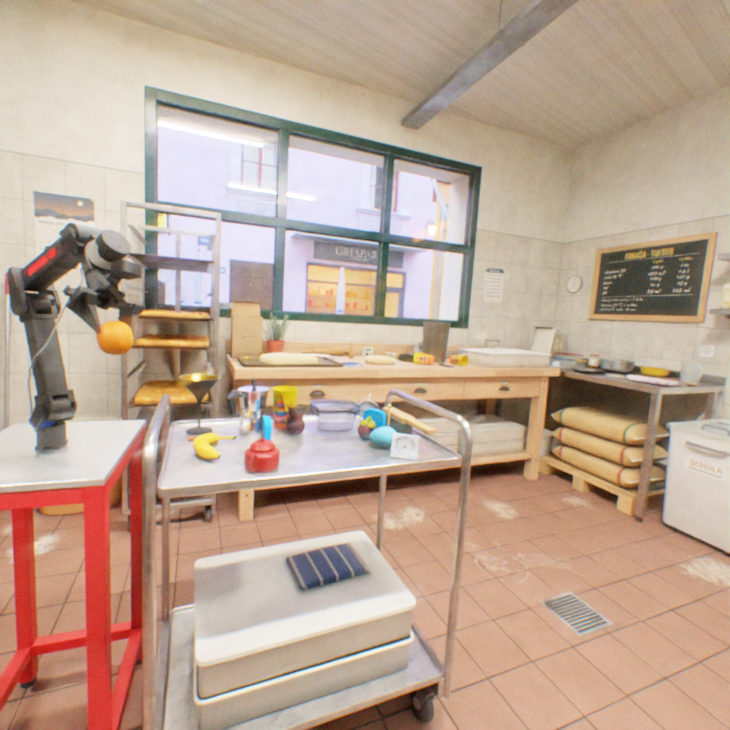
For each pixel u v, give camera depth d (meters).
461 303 3.468
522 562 1.993
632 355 3.169
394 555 1.992
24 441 1.014
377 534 1.536
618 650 1.477
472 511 2.500
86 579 0.839
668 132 2.944
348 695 1.039
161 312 1.991
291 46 2.472
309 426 1.287
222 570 1.206
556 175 3.646
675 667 1.416
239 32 2.372
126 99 2.349
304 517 2.314
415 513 2.434
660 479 2.706
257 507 2.400
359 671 1.064
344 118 2.849
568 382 3.710
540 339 3.561
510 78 2.672
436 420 2.773
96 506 0.829
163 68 2.400
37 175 2.236
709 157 2.706
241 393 1.139
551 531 2.310
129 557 1.863
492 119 3.223
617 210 3.295
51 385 0.950
